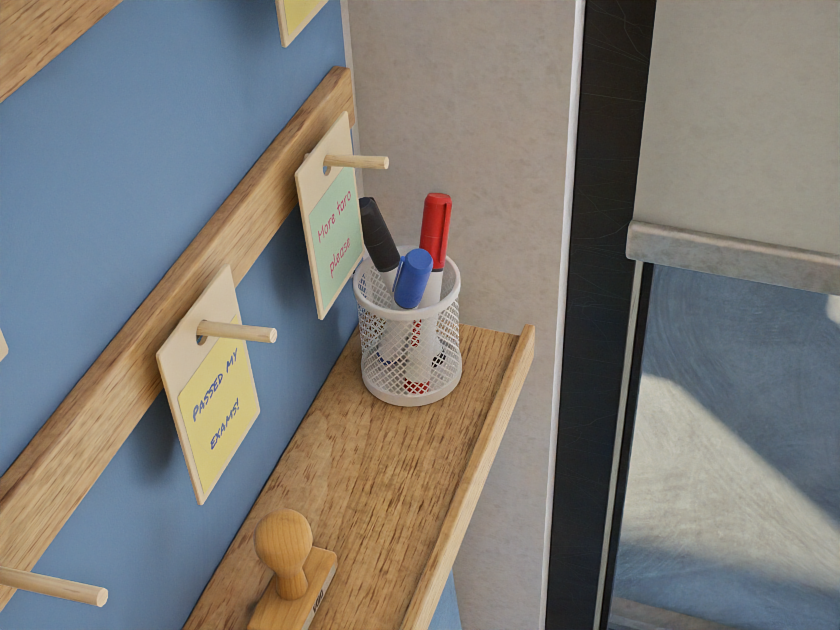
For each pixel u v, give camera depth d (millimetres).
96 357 490
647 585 1874
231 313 558
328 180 642
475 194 786
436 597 648
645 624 1818
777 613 1824
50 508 457
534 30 689
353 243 695
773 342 2310
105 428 486
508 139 747
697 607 1838
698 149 712
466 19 700
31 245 431
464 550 1064
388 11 715
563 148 737
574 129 749
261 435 686
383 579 647
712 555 1915
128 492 541
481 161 766
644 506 2000
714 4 648
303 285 705
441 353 770
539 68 705
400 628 609
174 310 525
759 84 670
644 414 2170
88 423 472
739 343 2312
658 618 1825
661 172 732
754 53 659
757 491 2017
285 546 581
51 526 460
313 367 750
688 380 2236
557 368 886
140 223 504
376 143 787
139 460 545
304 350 728
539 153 746
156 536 578
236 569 656
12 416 440
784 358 2274
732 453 2087
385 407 752
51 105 426
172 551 599
